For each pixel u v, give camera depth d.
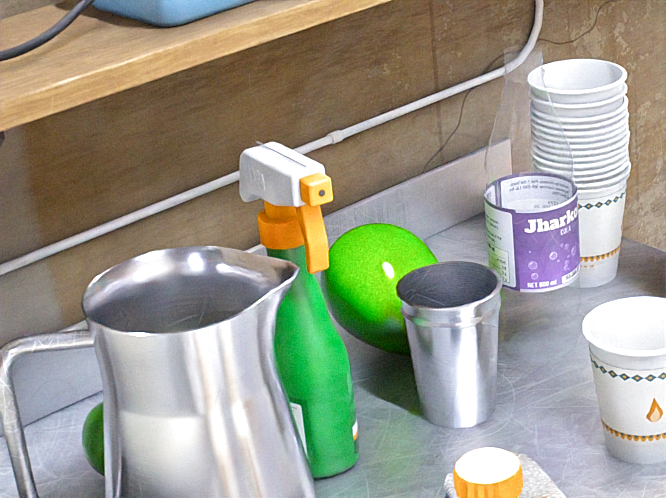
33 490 0.866
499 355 1.155
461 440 1.050
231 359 0.822
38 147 1.077
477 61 1.377
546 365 1.137
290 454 0.869
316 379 0.985
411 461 1.029
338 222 1.275
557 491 0.937
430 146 1.358
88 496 1.011
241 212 1.222
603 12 1.486
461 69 1.364
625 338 1.038
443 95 1.344
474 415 1.062
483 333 1.039
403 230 1.154
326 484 1.010
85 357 1.123
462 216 1.381
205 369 0.815
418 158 1.351
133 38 0.955
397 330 1.125
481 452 0.783
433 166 1.366
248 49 1.192
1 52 0.910
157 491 0.835
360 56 1.276
